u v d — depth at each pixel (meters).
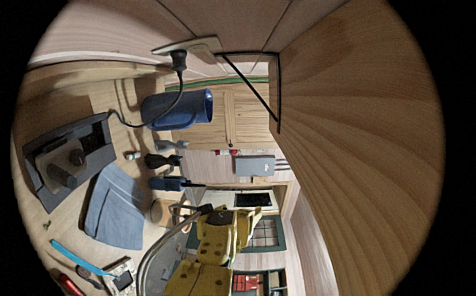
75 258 0.062
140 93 0.323
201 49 0.210
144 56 0.191
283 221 2.991
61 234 0.062
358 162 0.075
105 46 0.090
